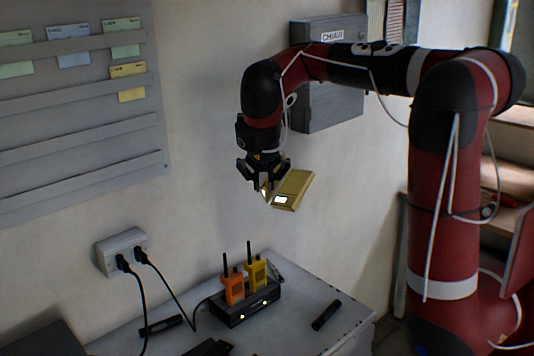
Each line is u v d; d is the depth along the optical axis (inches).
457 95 23.36
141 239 45.12
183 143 47.77
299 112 55.78
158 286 51.16
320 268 72.26
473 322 27.31
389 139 74.74
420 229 26.06
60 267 42.49
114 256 43.59
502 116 75.67
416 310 27.90
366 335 49.68
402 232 87.90
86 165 41.15
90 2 37.20
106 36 38.60
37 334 38.84
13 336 41.27
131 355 45.18
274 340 46.40
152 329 47.38
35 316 42.19
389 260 87.72
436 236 25.45
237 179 54.49
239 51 49.11
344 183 69.75
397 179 80.44
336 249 73.76
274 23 51.22
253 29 49.49
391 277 90.55
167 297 52.54
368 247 80.65
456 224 24.90
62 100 37.71
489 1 84.47
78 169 40.75
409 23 65.92
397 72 31.47
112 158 42.68
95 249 44.34
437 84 23.91
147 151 44.98
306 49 37.45
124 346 46.32
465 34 81.82
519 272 27.38
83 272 44.28
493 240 99.56
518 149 89.70
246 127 37.87
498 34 86.84
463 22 80.06
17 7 33.75
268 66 35.27
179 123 46.71
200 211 52.08
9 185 37.13
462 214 24.64
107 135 41.31
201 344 46.07
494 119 74.95
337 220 71.46
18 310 40.89
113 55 39.68
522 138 88.49
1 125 35.42
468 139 23.50
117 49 39.76
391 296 93.23
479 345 27.81
